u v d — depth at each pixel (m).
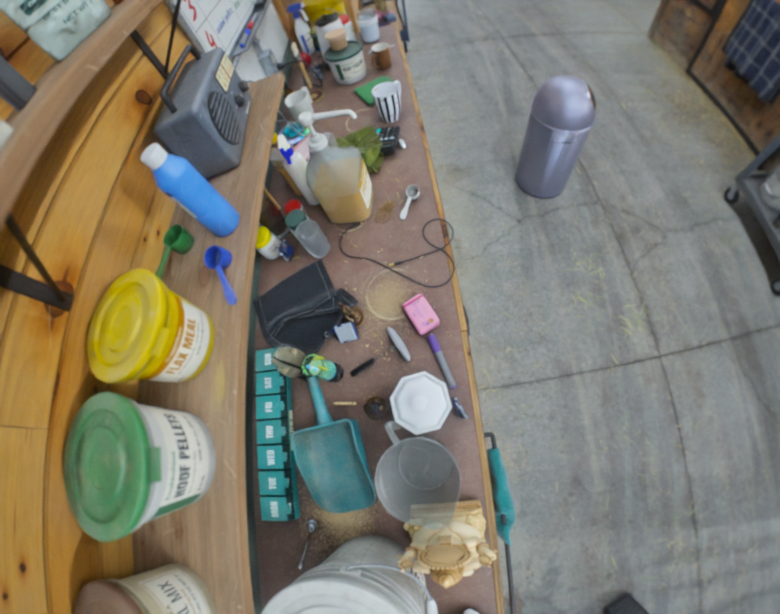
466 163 2.034
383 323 0.777
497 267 1.724
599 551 1.116
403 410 0.566
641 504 1.147
